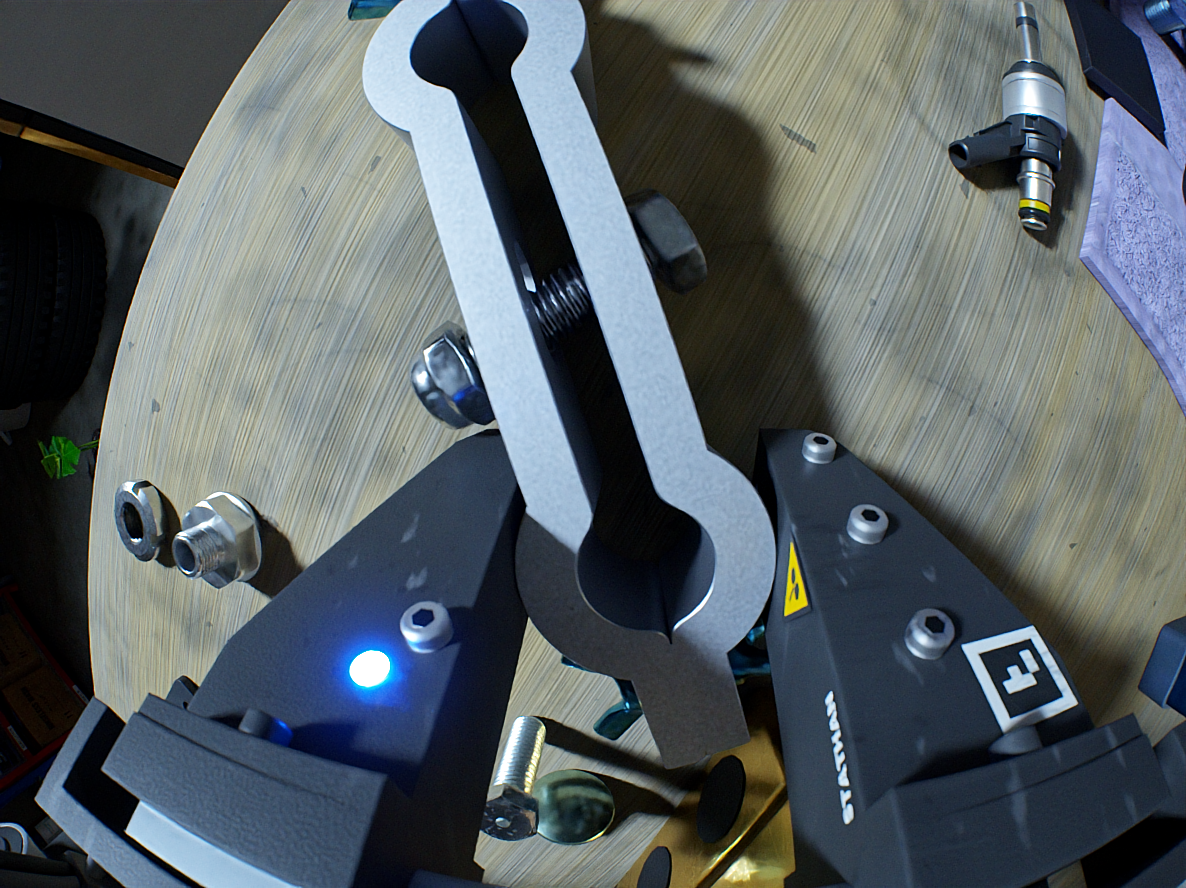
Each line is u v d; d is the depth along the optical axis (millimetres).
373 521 76
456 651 55
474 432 115
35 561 1226
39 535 1202
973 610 53
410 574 66
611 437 113
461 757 52
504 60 92
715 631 81
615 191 73
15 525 1219
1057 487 107
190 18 402
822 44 97
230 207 111
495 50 88
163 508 122
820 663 54
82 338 996
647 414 77
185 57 455
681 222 80
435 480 85
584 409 113
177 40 416
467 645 58
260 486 120
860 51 96
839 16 95
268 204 110
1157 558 107
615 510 115
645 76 102
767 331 108
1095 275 97
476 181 74
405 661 53
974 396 106
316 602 61
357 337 113
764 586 79
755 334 108
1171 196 85
